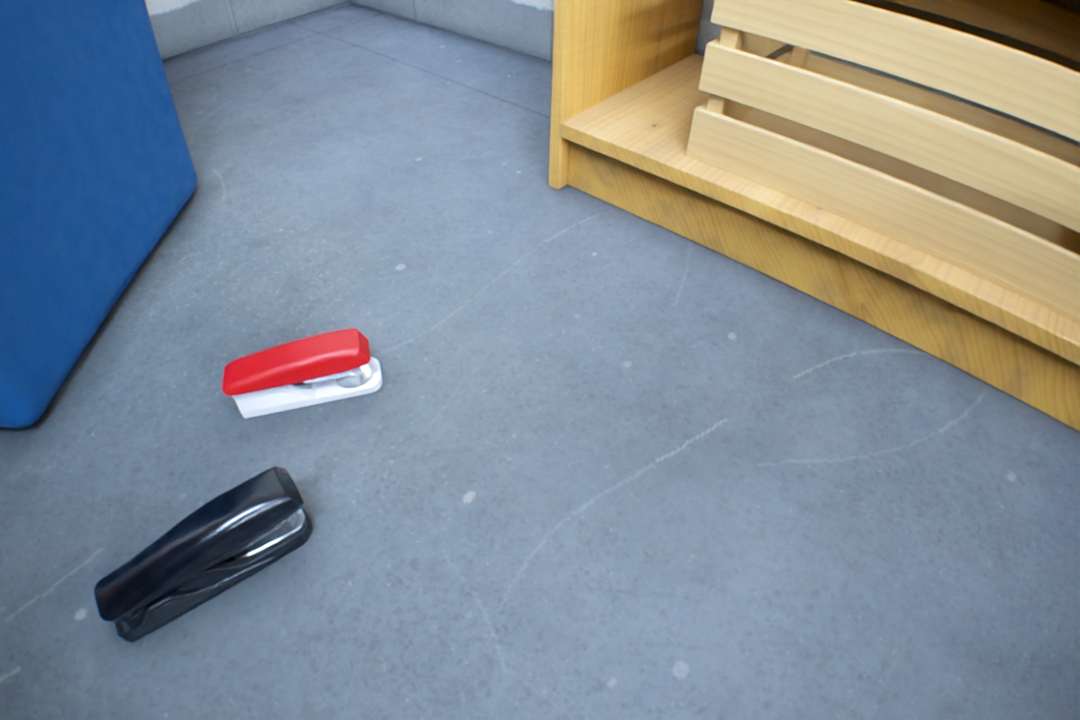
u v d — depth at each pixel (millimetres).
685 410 540
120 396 550
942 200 516
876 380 564
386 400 549
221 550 391
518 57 1185
